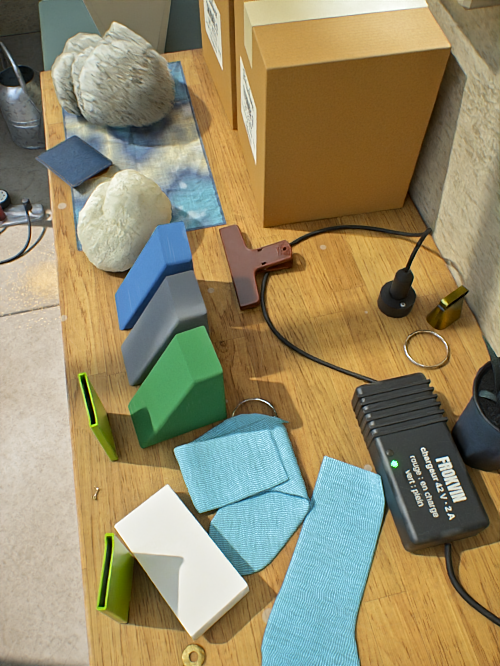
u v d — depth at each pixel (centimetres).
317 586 55.6
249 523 58.7
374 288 74.4
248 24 65.0
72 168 84.0
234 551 57.3
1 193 199.6
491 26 58.0
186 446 61.7
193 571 53.7
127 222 71.1
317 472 61.8
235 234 77.4
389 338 70.5
